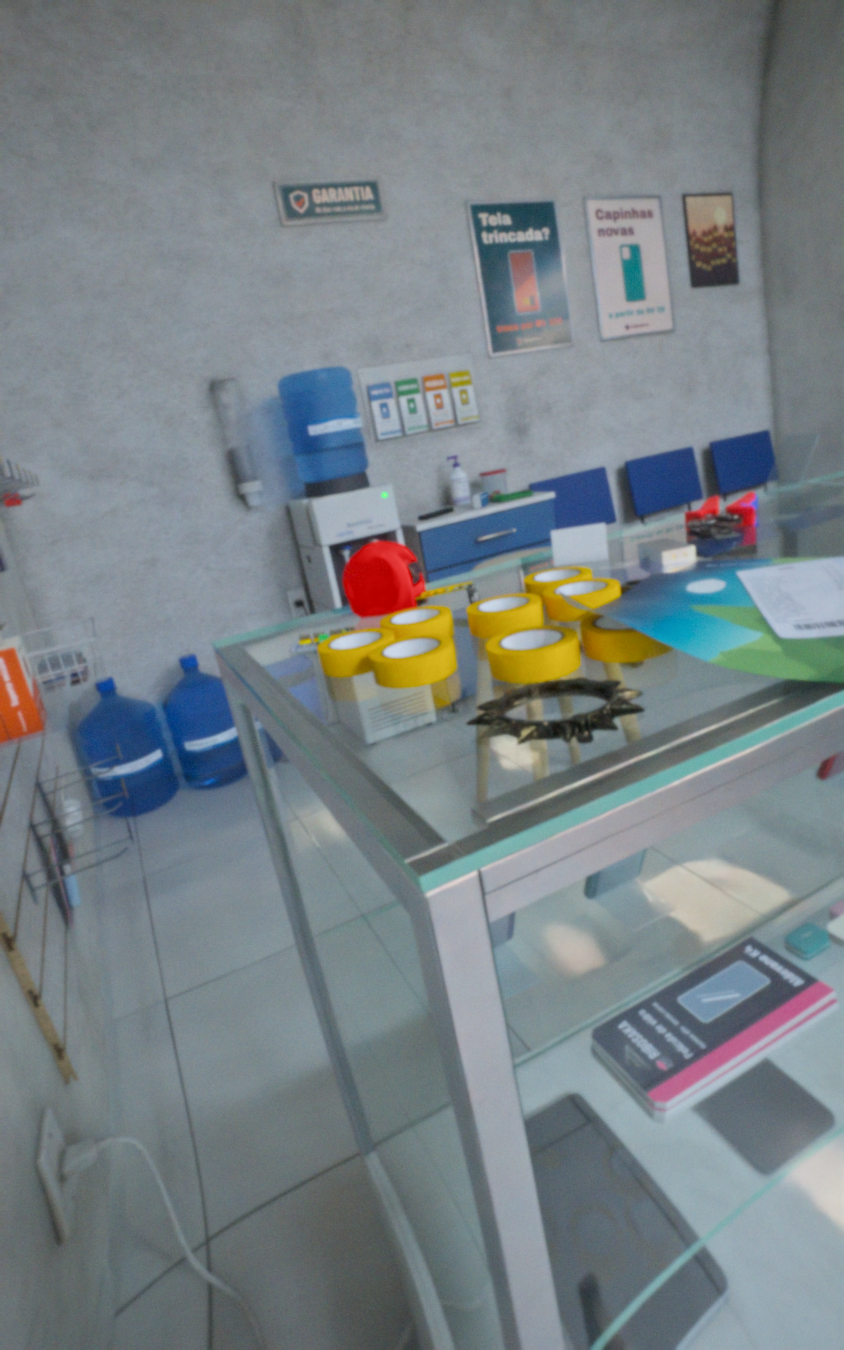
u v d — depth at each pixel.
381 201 2.733
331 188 2.647
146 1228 1.106
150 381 2.539
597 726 0.344
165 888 2.057
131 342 2.487
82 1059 1.163
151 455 2.590
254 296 2.625
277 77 2.502
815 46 3.179
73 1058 1.038
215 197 2.499
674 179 3.269
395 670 0.467
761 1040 0.547
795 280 3.451
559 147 3.000
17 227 2.276
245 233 2.566
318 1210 1.078
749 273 3.560
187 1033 1.492
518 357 3.118
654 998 0.611
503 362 3.094
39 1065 0.932
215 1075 1.370
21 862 1.138
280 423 2.756
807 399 3.596
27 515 2.461
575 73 2.964
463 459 3.106
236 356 2.642
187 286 2.524
